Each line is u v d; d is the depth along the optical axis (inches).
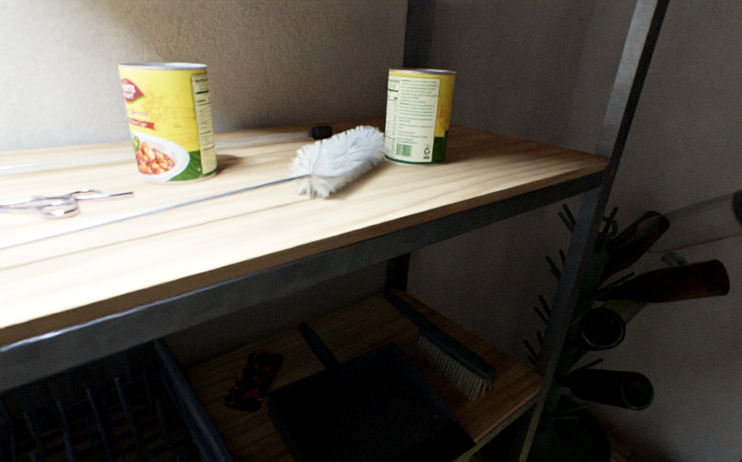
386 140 20.02
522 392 29.08
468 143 24.93
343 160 15.97
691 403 47.75
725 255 41.96
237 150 21.01
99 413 23.41
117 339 9.34
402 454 23.92
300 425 25.59
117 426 25.07
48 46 19.07
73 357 8.88
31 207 12.64
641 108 44.41
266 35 25.01
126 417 24.51
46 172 16.59
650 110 43.82
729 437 45.65
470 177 18.33
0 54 18.19
